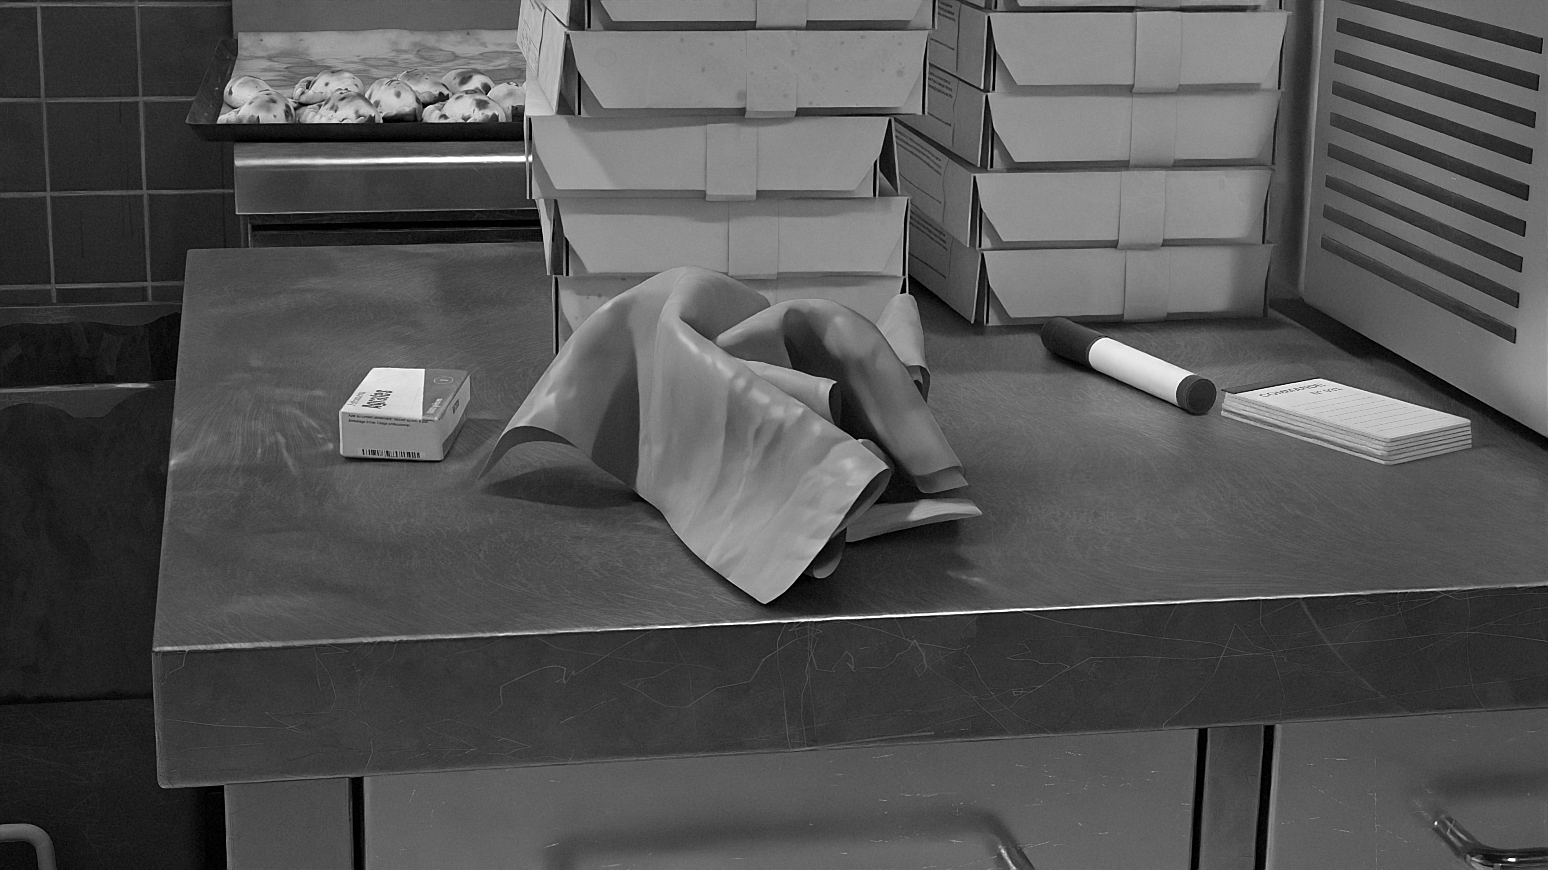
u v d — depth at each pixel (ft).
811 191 4.228
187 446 3.758
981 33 4.451
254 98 7.513
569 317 4.300
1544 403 3.768
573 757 3.082
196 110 7.654
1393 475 3.722
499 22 9.390
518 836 3.179
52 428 8.017
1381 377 4.280
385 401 3.737
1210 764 3.342
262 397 4.031
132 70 9.281
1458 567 3.320
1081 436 3.895
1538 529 3.484
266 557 3.275
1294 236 4.653
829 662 3.113
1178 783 3.333
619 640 3.055
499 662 3.034
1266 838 3.386
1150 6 4.498
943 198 4.666
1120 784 3.318
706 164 4.176
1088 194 4.539
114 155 9.344
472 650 3.024
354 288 4.798
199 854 8.629
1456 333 4.037
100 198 9.373
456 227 7.401
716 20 4.101
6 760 8.328
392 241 7.371
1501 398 3.898
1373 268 4.321
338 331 4.466
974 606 3.142
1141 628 3.180
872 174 4.230
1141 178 4.548
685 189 4.180
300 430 3.851
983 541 3.390
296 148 7.321
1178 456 3.799
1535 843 3.457
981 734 3.175
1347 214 4.420
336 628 3.027
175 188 9.414
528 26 4.690
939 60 4.708
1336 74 4.450
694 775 3.203
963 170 4.545
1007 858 3.282
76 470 8.078
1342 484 3.674
